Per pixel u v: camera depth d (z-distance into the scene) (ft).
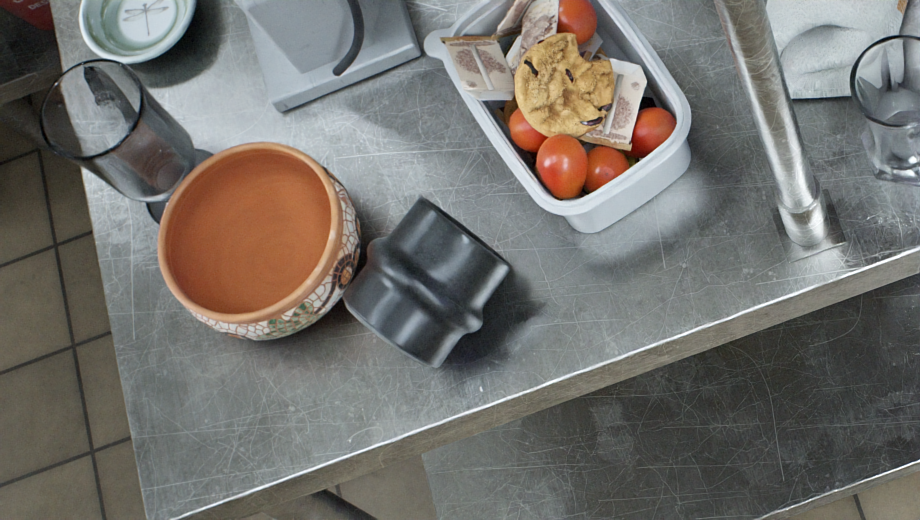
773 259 3.640
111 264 3.893
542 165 3.521
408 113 3.896
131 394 3.779
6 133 7.487
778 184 3.358
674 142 3.532
